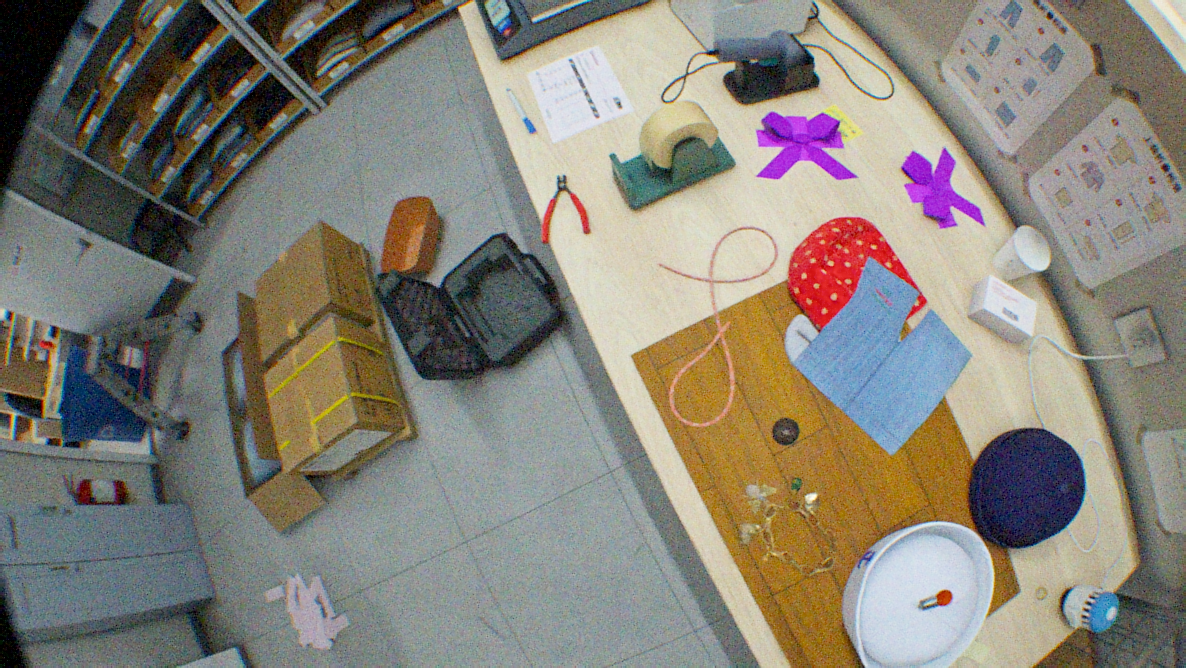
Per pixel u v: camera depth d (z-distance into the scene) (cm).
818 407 65.8
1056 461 54.4
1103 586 57.2
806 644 62.0
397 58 178.7
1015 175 64.6
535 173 70.6
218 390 157.7
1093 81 38.3
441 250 163.6
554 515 152.5
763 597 62.9
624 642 147.5
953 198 70.1
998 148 64.8
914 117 72.1
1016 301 62.3
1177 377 46.7
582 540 151.6
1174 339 45.3
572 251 68.9
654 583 150.0
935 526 59.1
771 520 64.1
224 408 156.6
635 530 152.0
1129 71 31.6
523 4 66.1
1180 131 29.2
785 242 68.9
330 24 150.9
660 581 150.0
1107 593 51.8
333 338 122.7
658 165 63.2
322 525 151.0
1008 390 66.4
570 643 147.3
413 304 129.9
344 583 148.3
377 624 146.6
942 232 69.3
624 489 153.5
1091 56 35.8
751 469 64.9
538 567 150.4
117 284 104.8
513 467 154.3
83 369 88.7
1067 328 67.6
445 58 177.0
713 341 66.3
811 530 63.9
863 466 64.9
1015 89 53.0
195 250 168.5
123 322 125.6
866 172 70.5
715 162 66.9
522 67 73.7
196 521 149.2
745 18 65.5
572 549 151.2
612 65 73.4
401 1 155.3
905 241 69.1
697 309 67.7
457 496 153.0
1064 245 61.6
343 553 149.8
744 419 65.7
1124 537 63.1
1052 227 62.4
